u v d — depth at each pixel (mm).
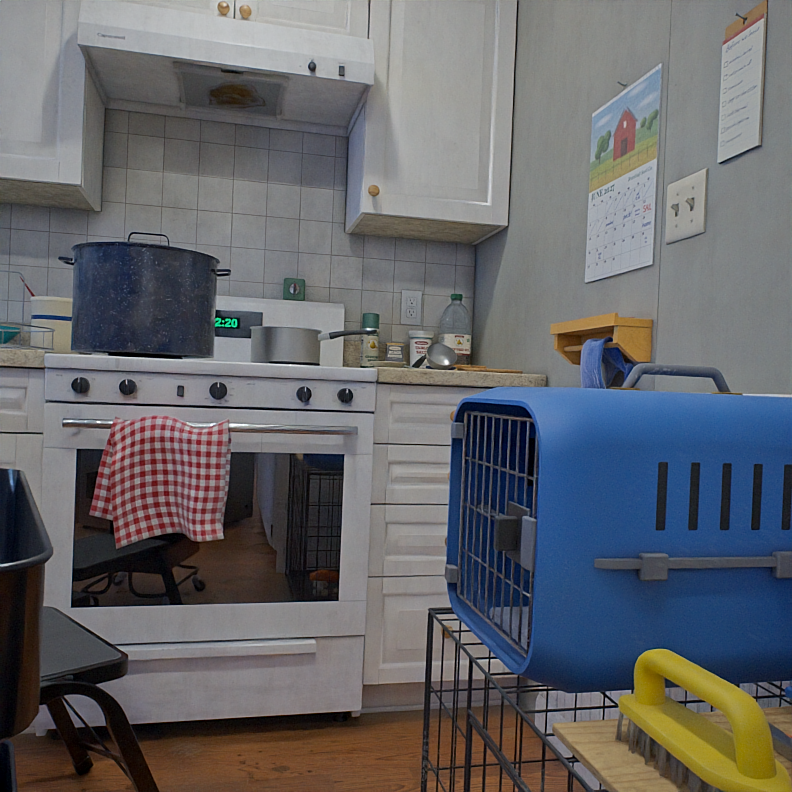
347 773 1616
